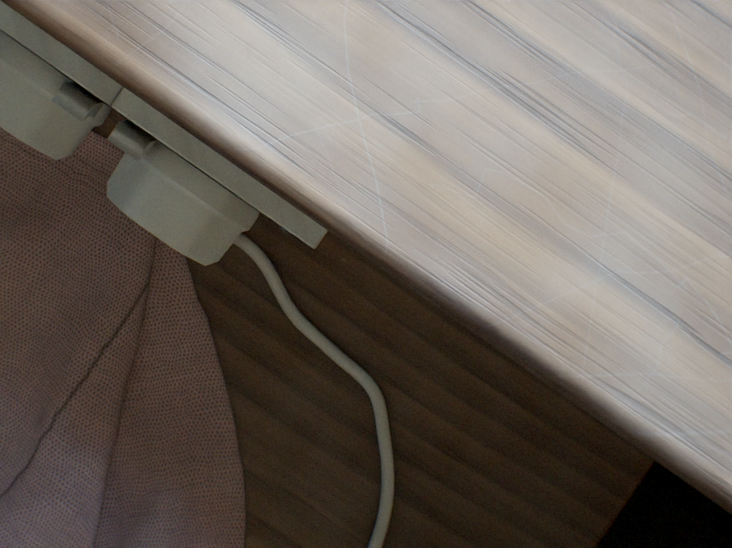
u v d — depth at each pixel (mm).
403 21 253
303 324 601
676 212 252
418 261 251
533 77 252
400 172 252
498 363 607
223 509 600
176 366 604
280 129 252
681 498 785
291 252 608
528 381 607
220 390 604
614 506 605
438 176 252
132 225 592
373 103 252
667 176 252
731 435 250
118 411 591
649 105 252
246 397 606
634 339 251
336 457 605
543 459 605
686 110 252
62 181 606
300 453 605
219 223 418
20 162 606
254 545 603
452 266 251
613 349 251
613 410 251
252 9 253
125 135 392
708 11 253
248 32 252
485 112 252
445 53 252
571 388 252
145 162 413
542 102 252
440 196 251
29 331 599
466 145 252
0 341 600
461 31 253
